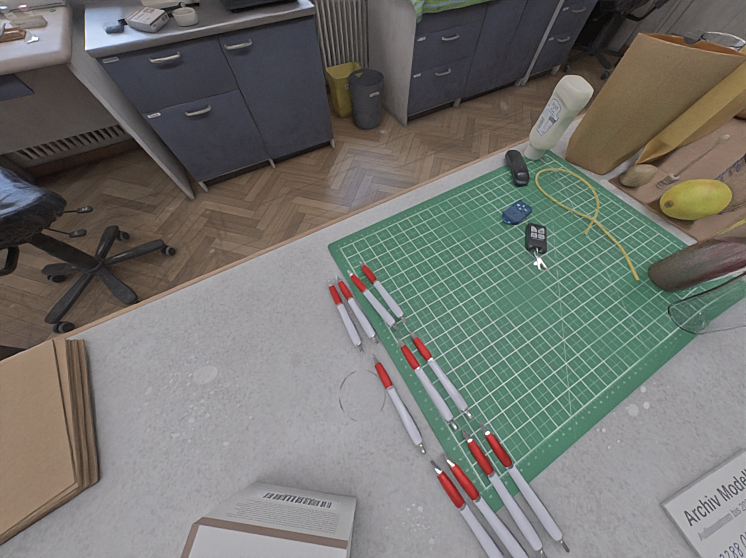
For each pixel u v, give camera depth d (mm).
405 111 1990
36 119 1426
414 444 308
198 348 366
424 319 382
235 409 327
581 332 371
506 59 2052
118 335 376
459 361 352
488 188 519
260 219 1604
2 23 1080
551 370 345
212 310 395
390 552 262
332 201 1678
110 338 374
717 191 414
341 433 314
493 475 280
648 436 311
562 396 330
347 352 362
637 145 480
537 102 2260
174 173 1550
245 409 327
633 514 276
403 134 2038
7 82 977
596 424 317
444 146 1959
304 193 1716
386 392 336
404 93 1902
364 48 2107
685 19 2298
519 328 374
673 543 265
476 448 292
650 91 420
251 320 386
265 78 1381
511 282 412
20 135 1443
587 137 512
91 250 1493
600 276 417
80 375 341
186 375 348
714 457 300
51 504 264
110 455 304
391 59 1860
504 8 1706
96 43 1027
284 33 1275
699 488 282
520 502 281
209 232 1555
